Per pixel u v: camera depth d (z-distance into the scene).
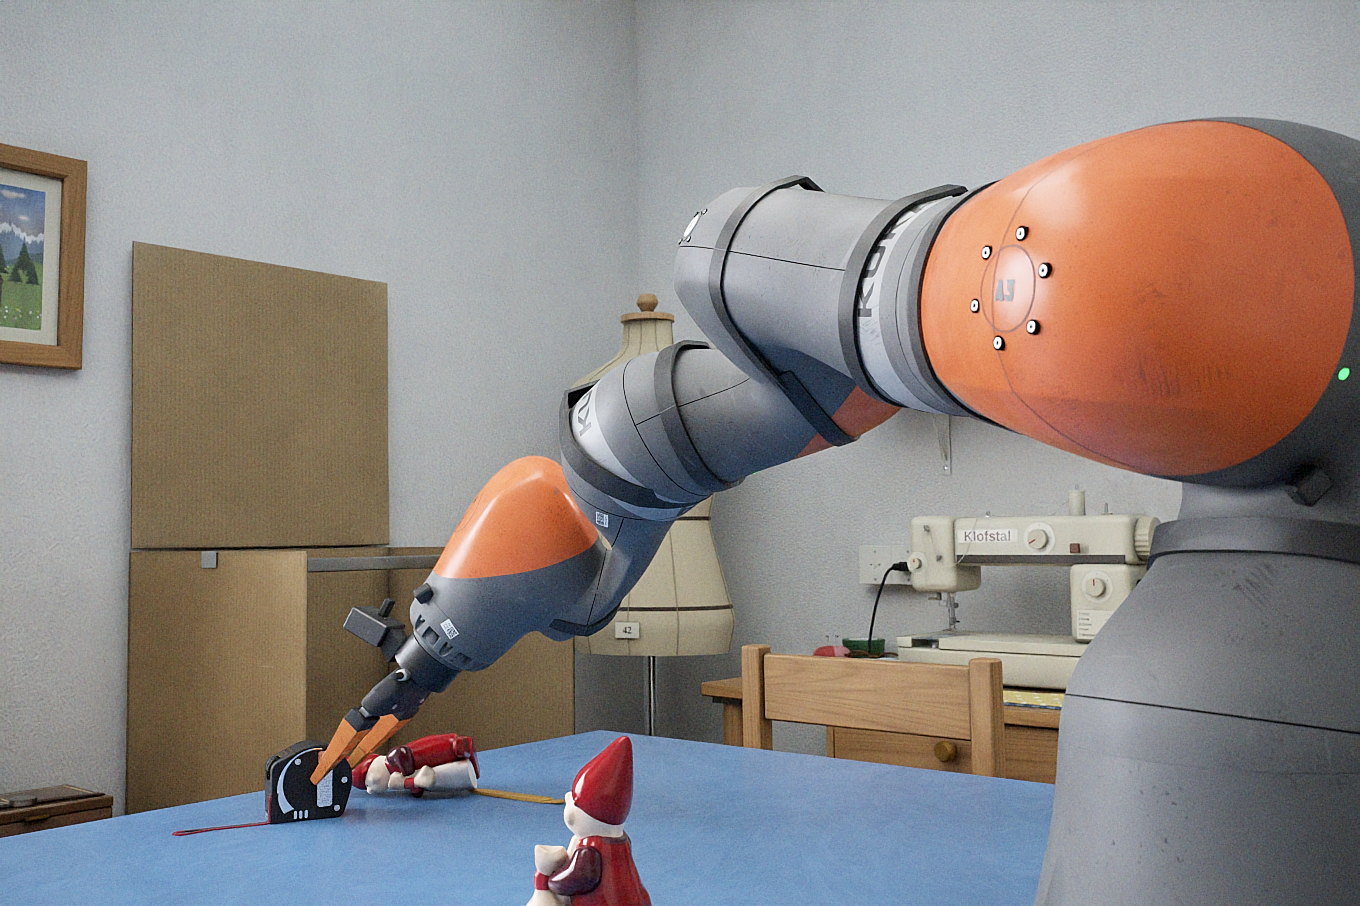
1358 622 0.534
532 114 2.809
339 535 2.339
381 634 1.236
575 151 2.904
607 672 2.893
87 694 2.020
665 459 1.039
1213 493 0.626
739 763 1.505
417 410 2.533
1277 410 0.530
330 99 2.418
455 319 2.617
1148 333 0.514
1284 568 0.562
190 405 2.139
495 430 2.682
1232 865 0.516
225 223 2.242
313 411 2.317
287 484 2.265
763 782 1.388
